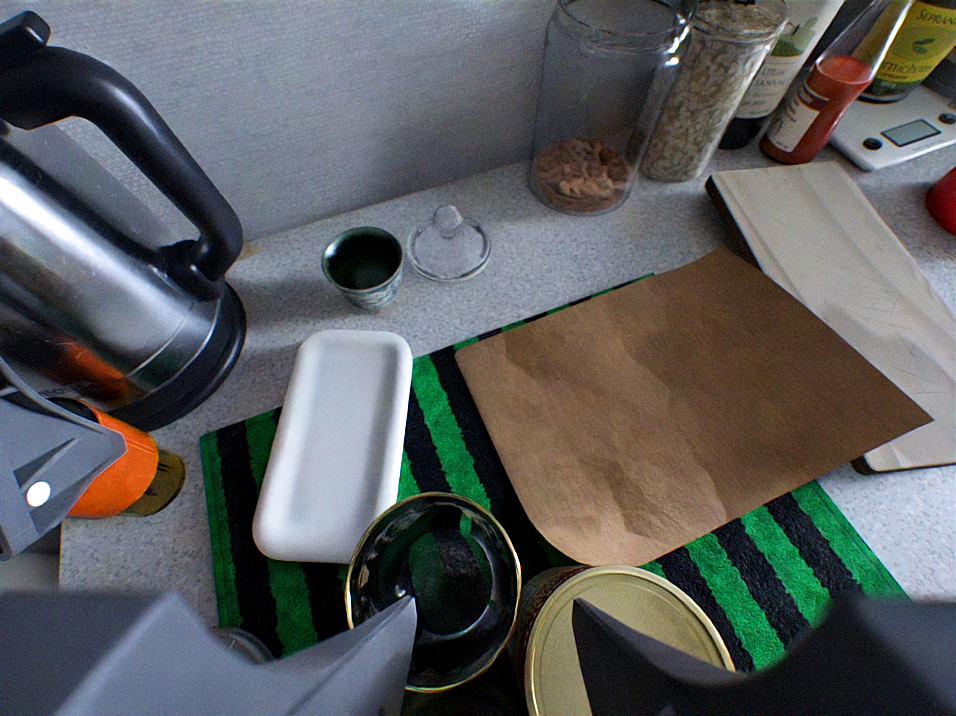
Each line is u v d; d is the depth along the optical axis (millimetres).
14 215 196
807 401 304
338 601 268
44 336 228
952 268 382
